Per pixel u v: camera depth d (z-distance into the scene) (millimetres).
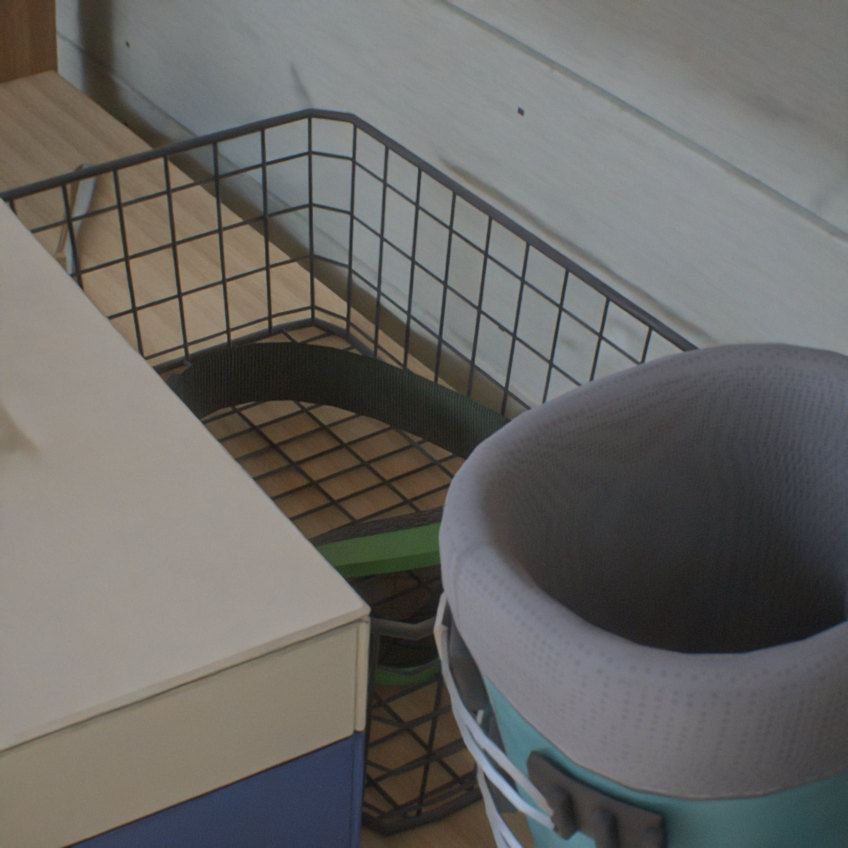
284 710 531
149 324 949
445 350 1004
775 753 326
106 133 1125
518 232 808
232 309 965
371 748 711
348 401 876
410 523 705
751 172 761
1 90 1172
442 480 854
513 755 382
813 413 402
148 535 549
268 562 542
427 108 943
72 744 490
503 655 342
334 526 822
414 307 1018
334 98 1015
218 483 572
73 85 1182
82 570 534
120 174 1082
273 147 1089
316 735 546
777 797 342
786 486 419
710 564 430
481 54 890
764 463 413
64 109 1151
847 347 746
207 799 534
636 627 427
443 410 841
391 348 942
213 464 579
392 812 666
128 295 972
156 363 921
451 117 928
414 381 846
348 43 985
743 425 404
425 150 957
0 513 554
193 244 1018
